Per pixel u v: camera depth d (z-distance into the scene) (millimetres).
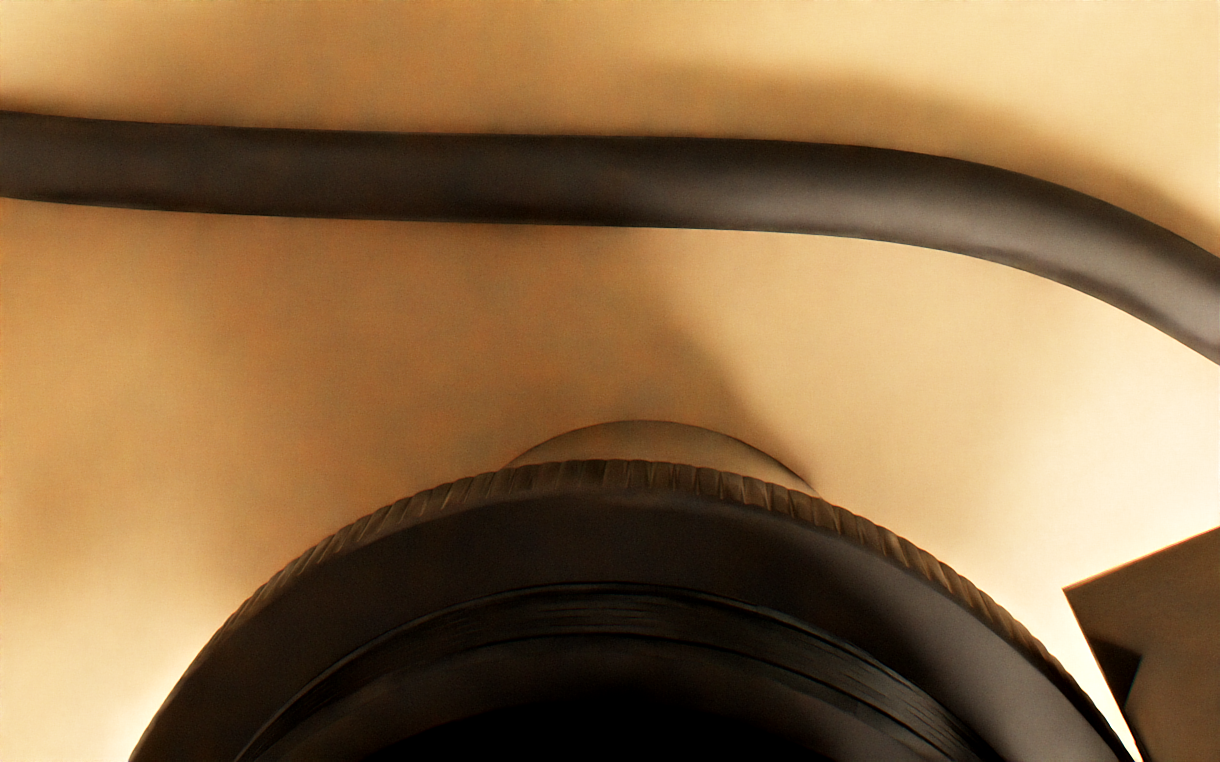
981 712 64
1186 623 61
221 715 68
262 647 68
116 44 110
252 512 110
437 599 67
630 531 66
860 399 104
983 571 104
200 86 110
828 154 100
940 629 64
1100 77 102
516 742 61
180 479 111
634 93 106
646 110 106
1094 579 66
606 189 100
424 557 67
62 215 111
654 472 68
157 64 110
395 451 109
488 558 66
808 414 105
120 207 107
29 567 112
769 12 104
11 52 112
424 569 67
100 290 111
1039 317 103
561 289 107
